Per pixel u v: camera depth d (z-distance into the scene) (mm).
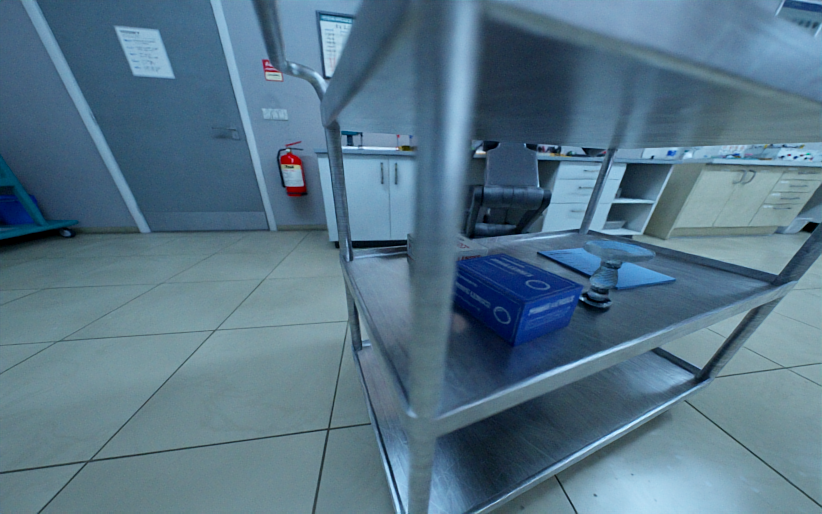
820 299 1314
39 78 1627
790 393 748
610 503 492
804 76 184
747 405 706
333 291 1261
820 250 453
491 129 397
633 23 114
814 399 730
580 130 382
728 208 2286
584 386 604
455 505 387
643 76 153
